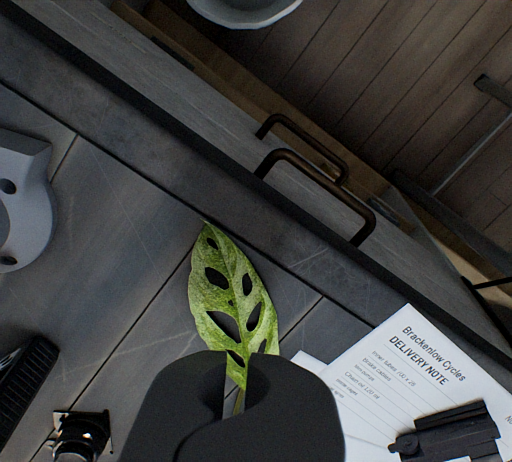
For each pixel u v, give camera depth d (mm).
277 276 332
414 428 403
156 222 312
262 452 125
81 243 320
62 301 342
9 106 277
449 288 610
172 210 308
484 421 375
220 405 195
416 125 1154
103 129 283
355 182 872
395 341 359
